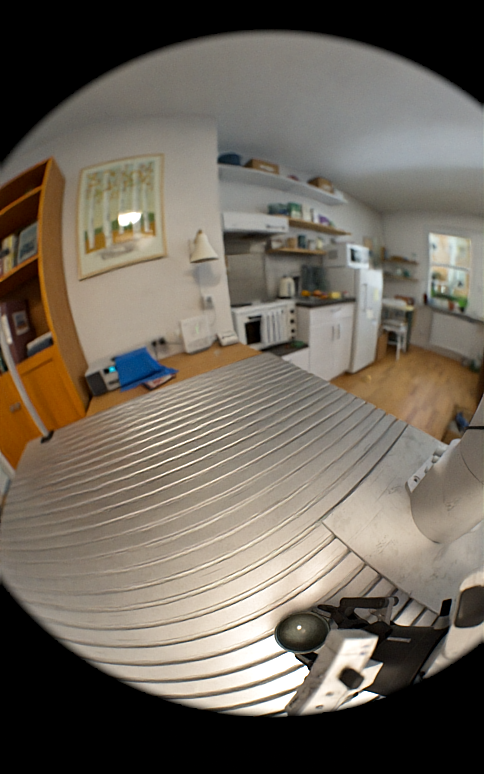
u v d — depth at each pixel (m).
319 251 1.753
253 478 0.340
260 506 0.283
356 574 0.159
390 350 2.782
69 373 0.540
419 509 0.197
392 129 0.440
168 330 1.024
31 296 0.417
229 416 0.509
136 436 0.444
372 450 0.362
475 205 0.880
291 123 0.626
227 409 0.538
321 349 1.728
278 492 0.306
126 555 0.167
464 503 0.124
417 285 2.545
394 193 1.585
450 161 0.460
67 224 0.417
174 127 0.423
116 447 0.396
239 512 0.273
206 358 0.969
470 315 1.881
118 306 0.801
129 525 0.221
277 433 0.443
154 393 0.641
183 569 0.172
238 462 0.373
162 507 0.270
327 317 1.631
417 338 2.898
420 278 2.445
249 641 0.079
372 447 0.381
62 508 0.193
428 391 1.714
